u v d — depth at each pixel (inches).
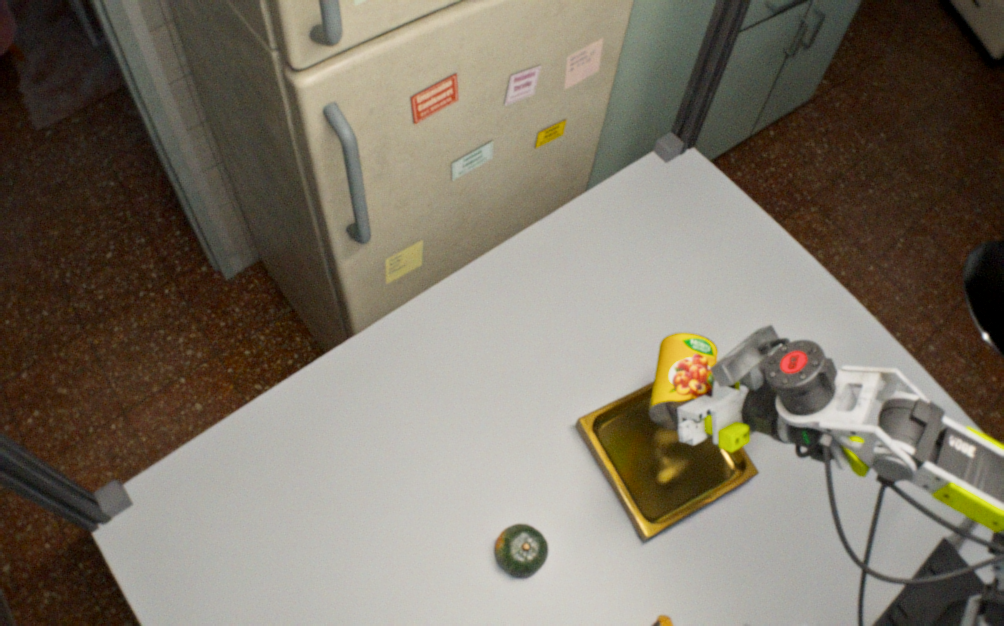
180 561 37.50
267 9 30.31
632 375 44.81
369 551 38.68
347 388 43.31
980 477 24.07
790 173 94.34
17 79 96.48
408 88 36.89
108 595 63.14
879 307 84.69
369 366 44.10
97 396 73.19
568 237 49.57
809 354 26.36
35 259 81.08
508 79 41.77
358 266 46.92
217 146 65.38
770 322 47.25
